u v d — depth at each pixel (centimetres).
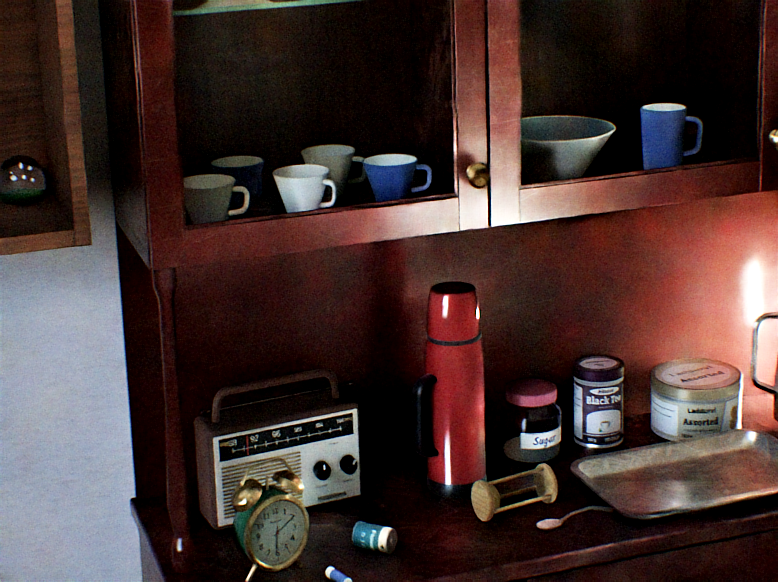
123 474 258.9
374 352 265.1
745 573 246.2
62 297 249.3
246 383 246.1
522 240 269.1
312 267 258.3
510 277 269.9
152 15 210.7
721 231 280.9
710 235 280.4
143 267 249.5
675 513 240.0
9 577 256.7
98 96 244.1
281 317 258.6
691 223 278.6
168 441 228.6
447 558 233.8
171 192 216.8
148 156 214.7
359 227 226.5
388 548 234.9
